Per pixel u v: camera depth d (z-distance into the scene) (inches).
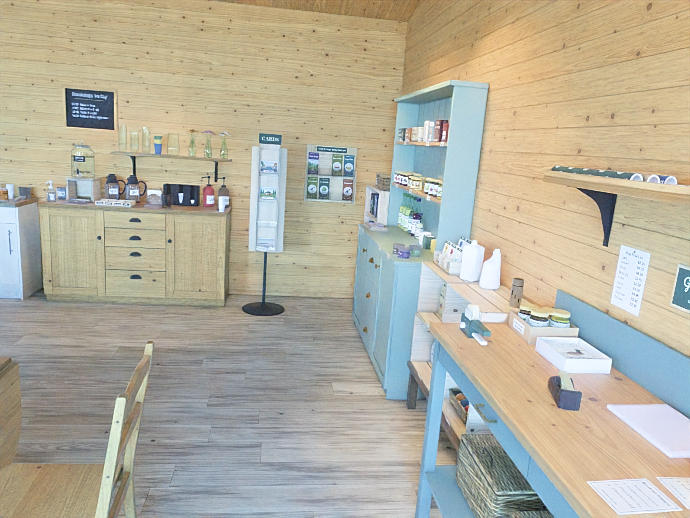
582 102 83.81
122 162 199.43
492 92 119.19
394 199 182.80
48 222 182.67
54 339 157.46
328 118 205.45
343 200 209.11
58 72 190.01
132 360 147.17
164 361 148.05
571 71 87.35
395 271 128.27
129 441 71.25
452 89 127.97
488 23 123.20
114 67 191.97
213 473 100.78
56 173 197.34
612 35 76.97
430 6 171.92
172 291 193.36
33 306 184.10
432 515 93.69
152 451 106.25
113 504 65.62
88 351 150.88
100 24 188.35
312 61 200.19
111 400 124.84
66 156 196.49
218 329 175.40
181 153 201.40
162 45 192.38
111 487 56.52
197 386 134.89
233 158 204.22
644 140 69.33
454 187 125.49
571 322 82.68
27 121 192.23
